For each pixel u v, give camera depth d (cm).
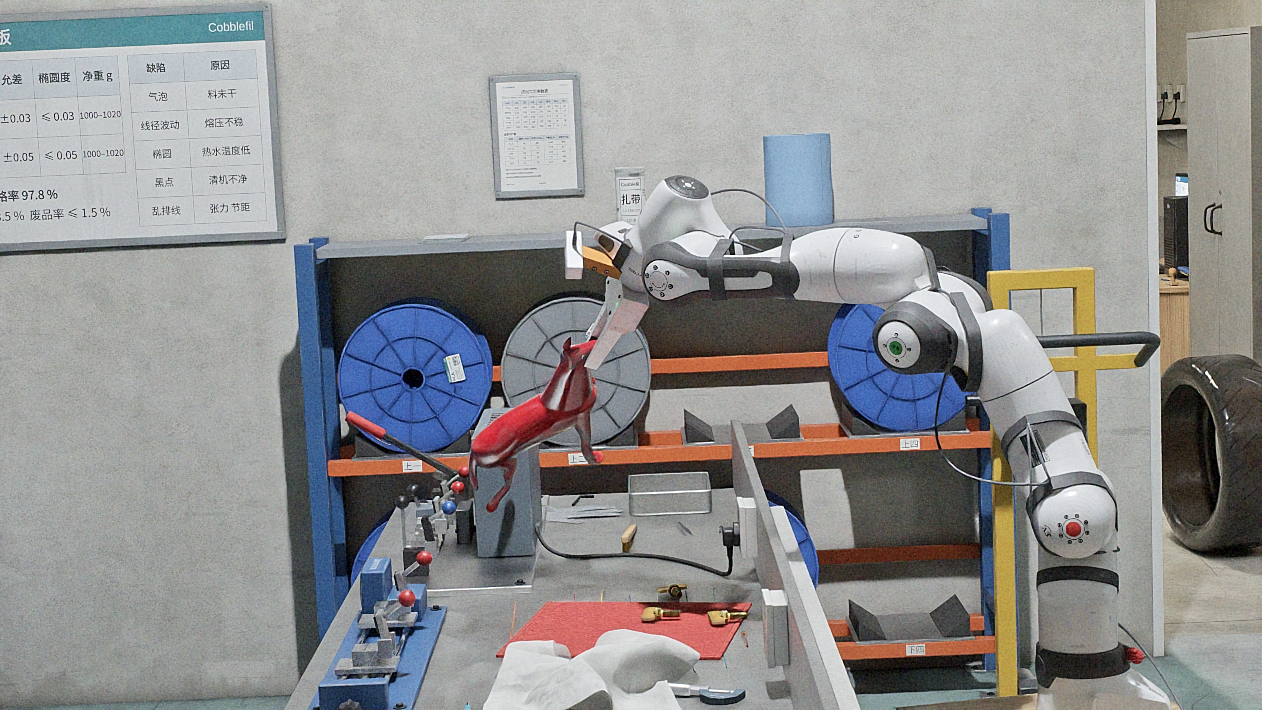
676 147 574.3
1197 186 863.9
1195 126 862.8
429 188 575.4
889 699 563.1
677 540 376.2
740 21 570.1
